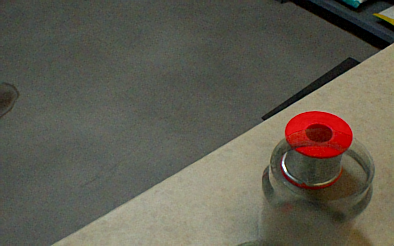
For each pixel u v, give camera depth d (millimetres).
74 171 1614
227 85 1849
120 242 448
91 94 1858
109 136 1709
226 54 1971
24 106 1837
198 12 2182
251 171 495
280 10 2164
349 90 565
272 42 2010
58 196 1548
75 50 2048
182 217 463
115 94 1850
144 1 2270
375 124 528
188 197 478
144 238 450
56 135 1726
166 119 1749
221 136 1682
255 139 523
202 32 2079
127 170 1605
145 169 1604
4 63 2024
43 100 1852
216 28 2093
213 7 2203
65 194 1552
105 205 1517
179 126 1723
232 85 1847
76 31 2141
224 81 1864
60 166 1631
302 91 1800
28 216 1501
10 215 1505
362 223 446
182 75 1900
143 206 474
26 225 1478
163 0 2266
